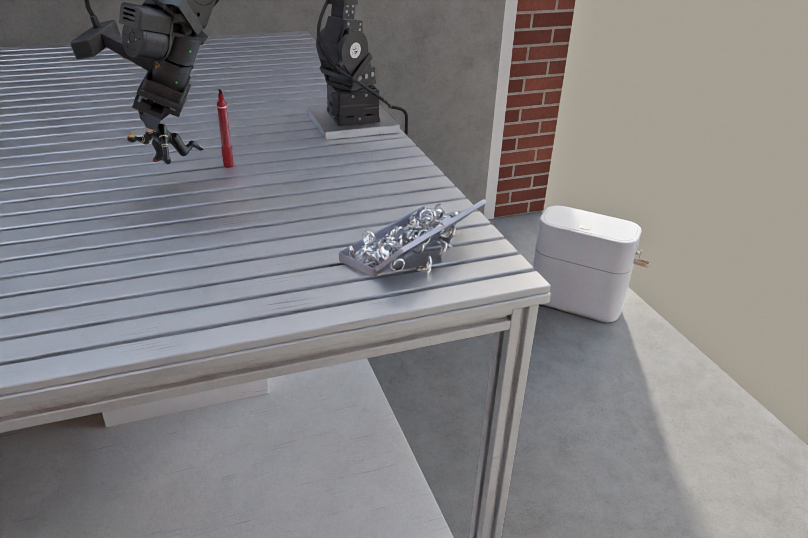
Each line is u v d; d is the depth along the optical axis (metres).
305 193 1.197
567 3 2.646
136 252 1.006
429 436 1.942
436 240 1.016
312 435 1.610
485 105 2.750
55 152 1.301
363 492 1.475
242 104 1.558
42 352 0.810
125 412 1.607
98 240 1.031
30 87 1.613
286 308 0.900
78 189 1.172
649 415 2.040
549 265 2.396
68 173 1.233
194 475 1.500
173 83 1.101
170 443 1.575
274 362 0.889
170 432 1.604
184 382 0.853
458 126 2.756
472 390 2.109
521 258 1.025
